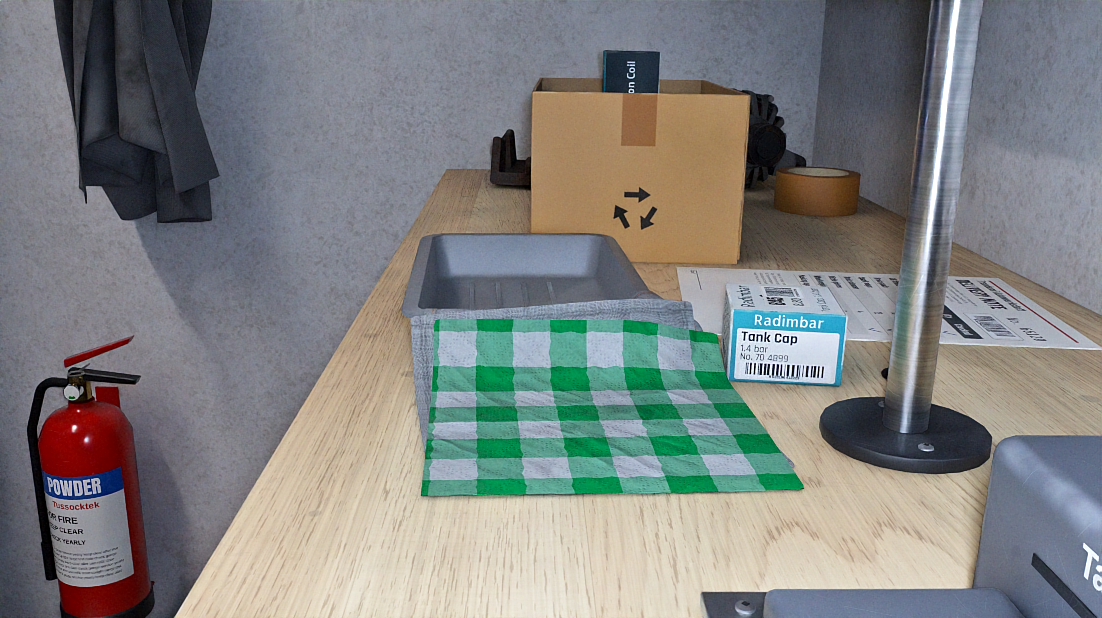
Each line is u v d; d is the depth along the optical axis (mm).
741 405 565
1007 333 720
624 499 456
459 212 1175
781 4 1519
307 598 373
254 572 390
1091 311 786
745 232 1082
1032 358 667
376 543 414
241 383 1678
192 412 1692
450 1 1510
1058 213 844
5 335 1647
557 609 368
